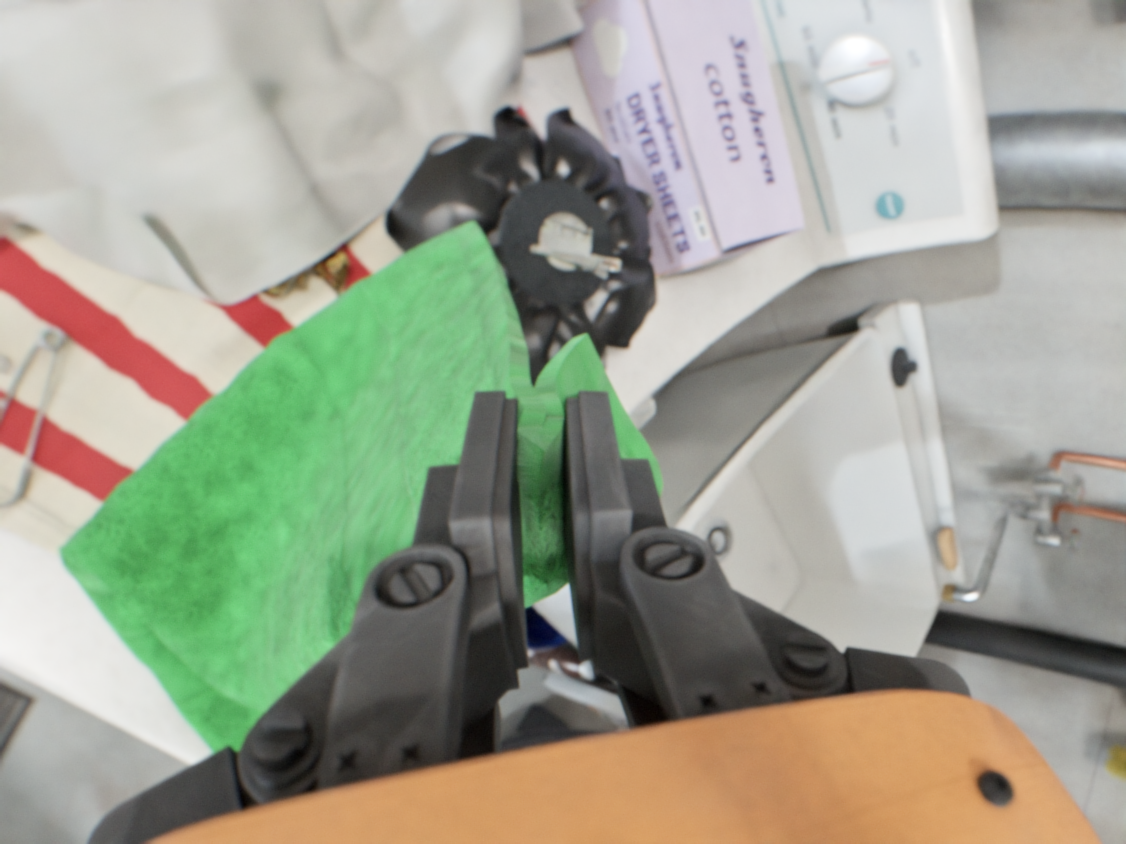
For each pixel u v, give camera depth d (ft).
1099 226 1.403
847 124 0.810
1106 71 0.887
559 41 0.344
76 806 0.757
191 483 0.227
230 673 0.319
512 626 0.202
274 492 0.318
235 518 0.288
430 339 0.327
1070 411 2.197
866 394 2.166
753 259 0.969
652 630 0.171
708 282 0.893
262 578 0.330
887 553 3.147
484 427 0.176
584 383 0.272
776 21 0.562
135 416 0.172
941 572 3.324
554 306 0.537
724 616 0.190
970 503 2.970
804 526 3.129
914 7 0.549
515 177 0.383
